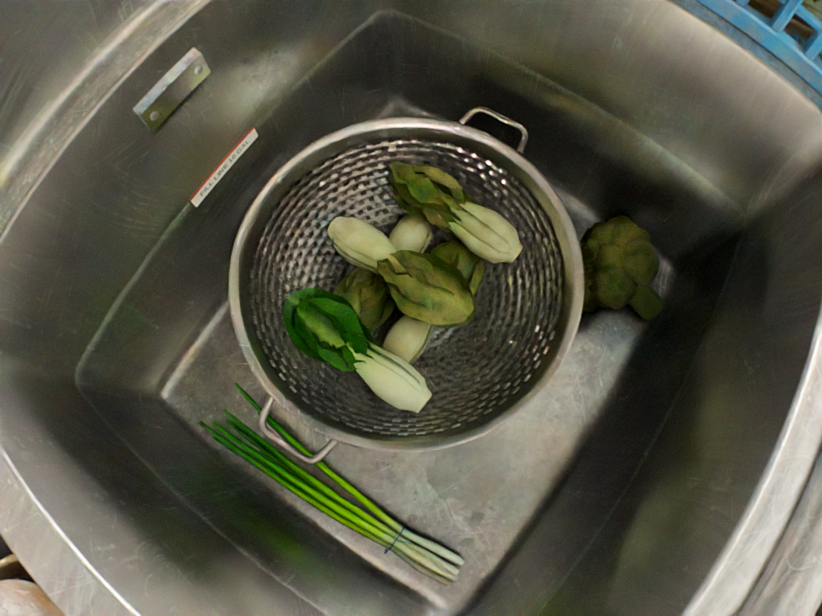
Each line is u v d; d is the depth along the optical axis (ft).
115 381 1.402
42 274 0.905
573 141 1.584
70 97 0.807
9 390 0.815
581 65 1.243
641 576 0.735
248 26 1.048
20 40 0.598
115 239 1.099
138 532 0.793
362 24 1.467
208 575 0.838
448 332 1.757
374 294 1.648
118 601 0.557
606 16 1.020
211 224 1.470
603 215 1.837
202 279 1.603
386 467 1.642
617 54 1.116
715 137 1.120
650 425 1.193
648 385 1.399
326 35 1.351
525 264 1.818
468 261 1.666
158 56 0.867
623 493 1.076
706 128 1.118
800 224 0.876
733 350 0.956
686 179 1.353
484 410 1.443
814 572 0.439
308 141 1.686
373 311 1.657
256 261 1.576
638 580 0.734
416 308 1.481
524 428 1.664
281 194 1.606
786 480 0.578
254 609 0.828
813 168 0.887
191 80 0.985
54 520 0.599
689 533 0.690
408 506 1.604
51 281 0.945
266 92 1.301
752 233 1.173
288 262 1.695
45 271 0.911
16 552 0.566
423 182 1.564
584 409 1.675
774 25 0.737
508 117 1.697
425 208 1.631
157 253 1.298
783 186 1.036
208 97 1.105
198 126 1.143
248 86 1.214
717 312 1.170
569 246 1.492
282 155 1.596
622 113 1.308
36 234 0.831
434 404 1.567
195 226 1.398
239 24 1.016
